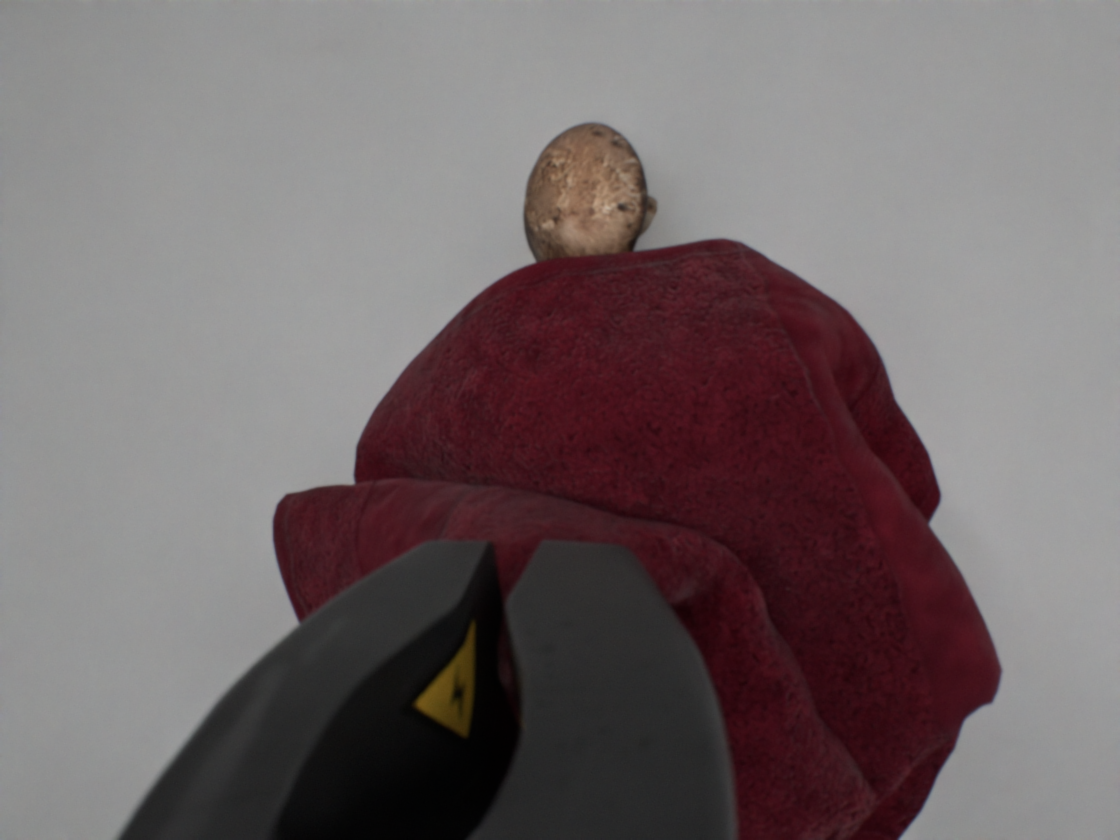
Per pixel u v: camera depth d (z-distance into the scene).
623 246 0.244
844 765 0.195
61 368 0.344
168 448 0.320
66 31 0.373
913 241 0.244
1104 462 0.220
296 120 0.324
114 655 0.314
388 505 0.212
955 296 0.238
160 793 0.092
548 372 0.218
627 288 0.229
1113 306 0.225
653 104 0.276
